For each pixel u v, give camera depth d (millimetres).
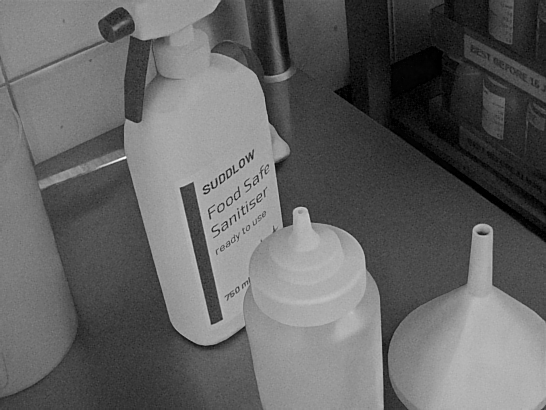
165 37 538
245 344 659
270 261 439
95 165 817
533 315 610
